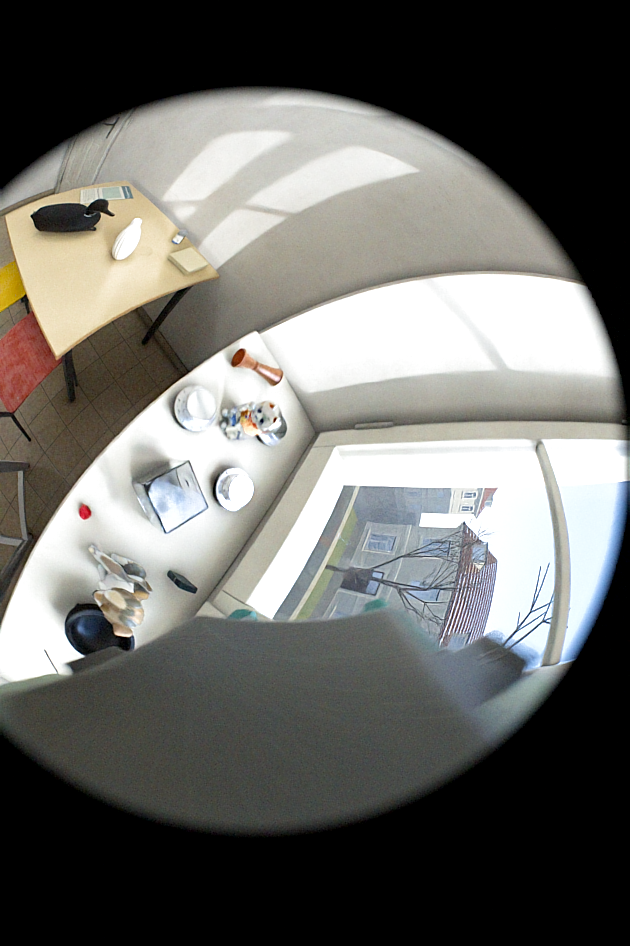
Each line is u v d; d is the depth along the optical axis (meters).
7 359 0.331
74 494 0.253
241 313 0.848
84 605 0.202
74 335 0.371
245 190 0.315
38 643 0.127
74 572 0.234
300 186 0.252
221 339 1.020
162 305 0.994
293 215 0.379
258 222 0.447
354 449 0.501
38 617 0.153
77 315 0.360
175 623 0.350
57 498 0.840
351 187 0.188
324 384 0.531
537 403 0.141
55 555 0.215
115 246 0.319
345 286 0.543
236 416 0.422
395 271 0.392
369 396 0.479
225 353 0.447
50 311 0.289
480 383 0.256
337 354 0.449
